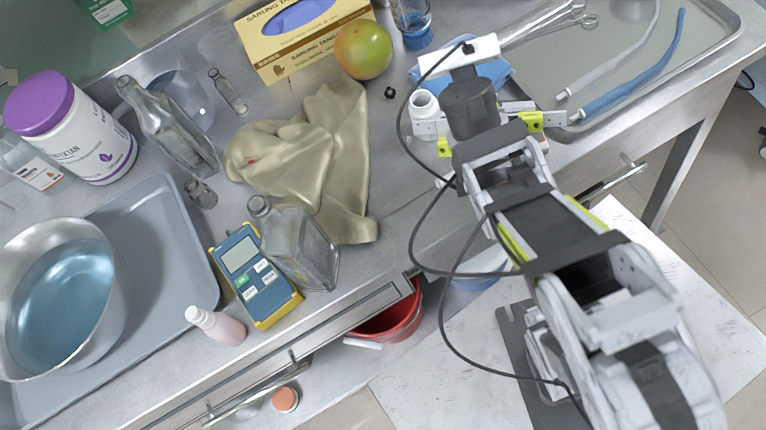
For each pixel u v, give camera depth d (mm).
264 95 1019
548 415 714
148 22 986
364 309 925
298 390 1410
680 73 851
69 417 829
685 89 838
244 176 918
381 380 790
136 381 830
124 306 829
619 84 866
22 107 866
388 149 909
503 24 940
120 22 898
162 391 814
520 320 773
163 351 842
